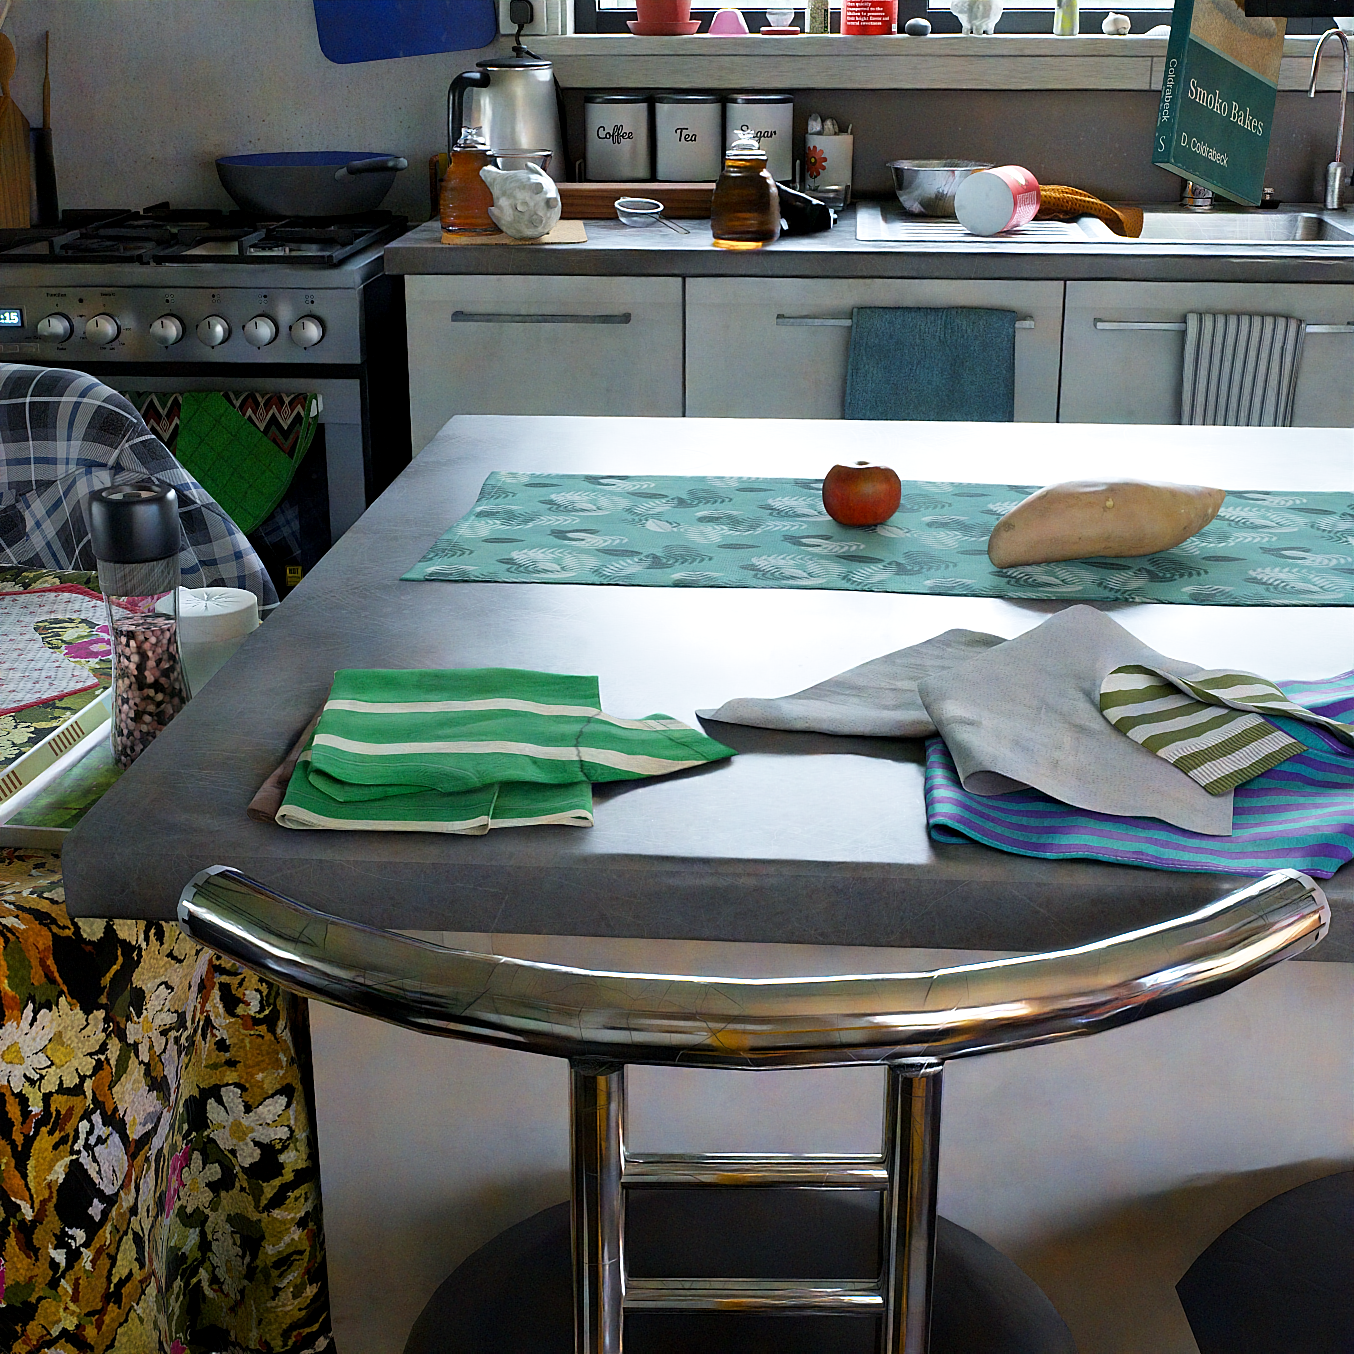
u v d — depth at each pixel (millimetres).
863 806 945
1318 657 1149
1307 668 1131
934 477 1565
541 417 1783
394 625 1211
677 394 2784
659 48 3179
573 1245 767
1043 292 2698
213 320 2788
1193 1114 1230
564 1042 722
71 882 913
